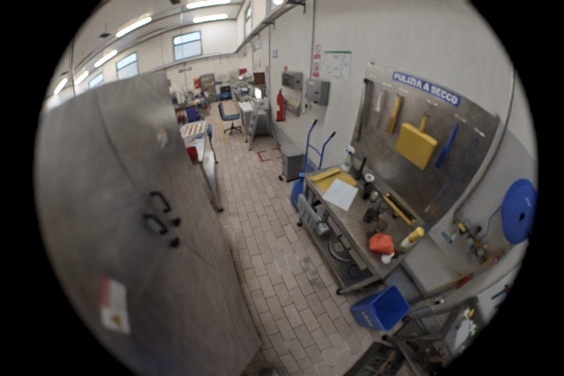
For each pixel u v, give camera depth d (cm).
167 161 53.5
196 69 602.3
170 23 308.3
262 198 221.4
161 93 49.2
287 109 244.0
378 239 78.6
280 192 231.8
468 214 40.3
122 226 18.7
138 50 347.5
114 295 7.5
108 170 17.5
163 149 50.8
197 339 20.7
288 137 283.0
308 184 132.3
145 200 31.8
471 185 38.8
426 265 70.5
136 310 10.3
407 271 85.4
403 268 90.0
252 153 317.0
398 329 68.2
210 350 21.0
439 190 61.1
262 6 209.4
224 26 503.3
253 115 316.2
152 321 12.1
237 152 320.1
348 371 42.3
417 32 39.3
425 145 62.2
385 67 73.1
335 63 119.5
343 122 139.8
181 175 68.4
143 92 33.0
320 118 174.3
